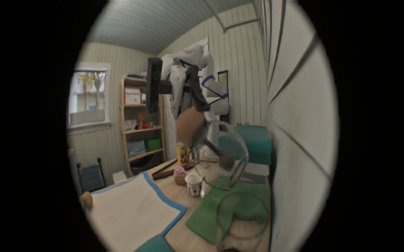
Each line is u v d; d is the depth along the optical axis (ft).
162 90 0.794
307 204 0.198
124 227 0.530
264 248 0.412
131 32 3.876
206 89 2.054
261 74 3.220
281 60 0.705
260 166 1.102
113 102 4.768
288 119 0.621
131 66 5.577
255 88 3.431
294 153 0.473
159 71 0.671
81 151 2.814
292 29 0.298
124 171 5.440
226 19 3.659
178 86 0.689
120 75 4.969
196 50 1.498
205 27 4.362
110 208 0.641
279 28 0.499
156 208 0.851
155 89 0.734
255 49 3.196
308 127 0.282
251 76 3.461
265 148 1.050
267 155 1.040
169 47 6.160
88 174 2.635
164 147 6.979
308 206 0.186
